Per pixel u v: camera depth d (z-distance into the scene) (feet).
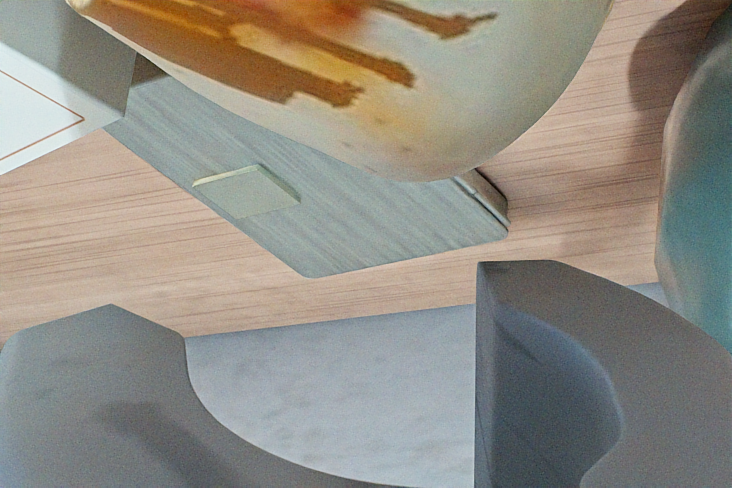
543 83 0.717
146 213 1.318
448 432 1.391
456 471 1.370
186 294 1.459
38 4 0.898
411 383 1.432
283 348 1.512
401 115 0.701
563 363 0.628
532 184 1.219
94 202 1.309
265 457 0.532
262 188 1.179
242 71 0.688
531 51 0.693
